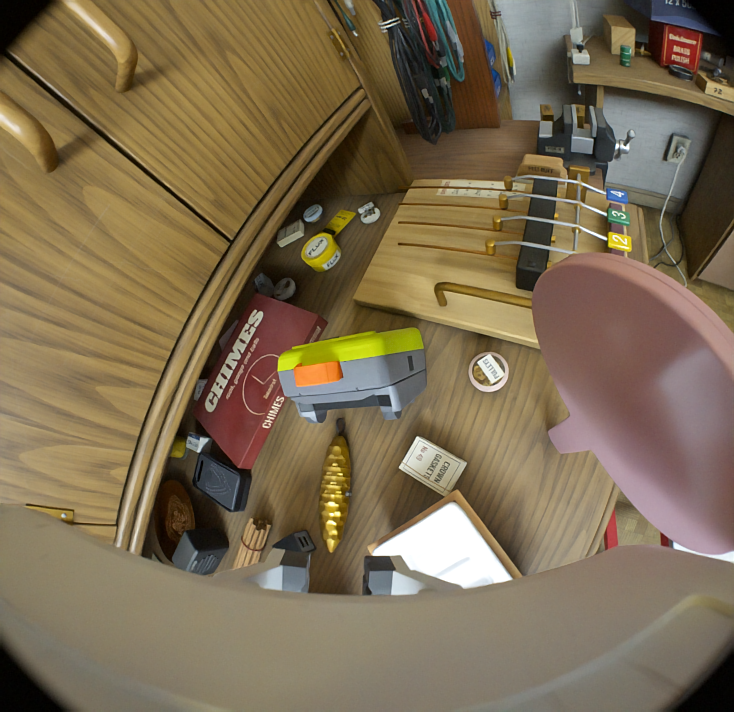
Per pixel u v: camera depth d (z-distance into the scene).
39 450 0.102
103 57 0.068
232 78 0.142
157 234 0.149
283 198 0.228
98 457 0.139
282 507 0.304
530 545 0.189
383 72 0.420
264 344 0.319
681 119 0.413
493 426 0.244
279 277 0.463
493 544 0.176
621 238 0.185
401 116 0.518
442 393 0.277
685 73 0.191
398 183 0.396
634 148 0.635
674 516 0.056
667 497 0.059
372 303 0.332
